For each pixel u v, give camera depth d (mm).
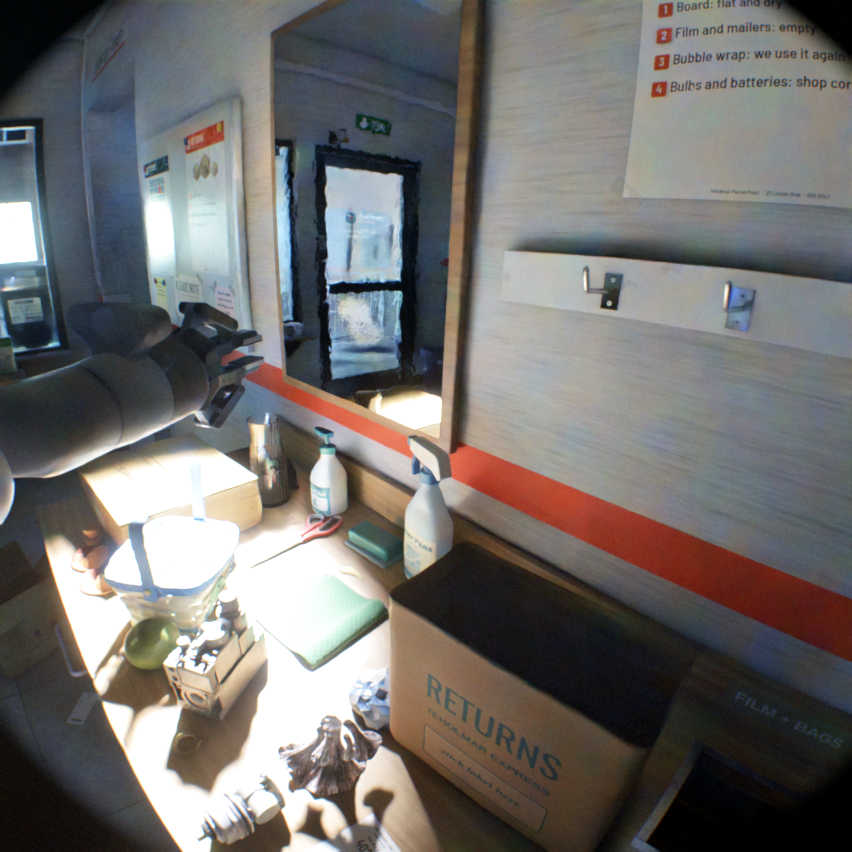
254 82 996
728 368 496
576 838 376
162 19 1302
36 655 1430
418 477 915
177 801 433
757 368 475
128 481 867
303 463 1197
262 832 416
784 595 501
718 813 593
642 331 552
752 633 536
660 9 434
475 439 784
